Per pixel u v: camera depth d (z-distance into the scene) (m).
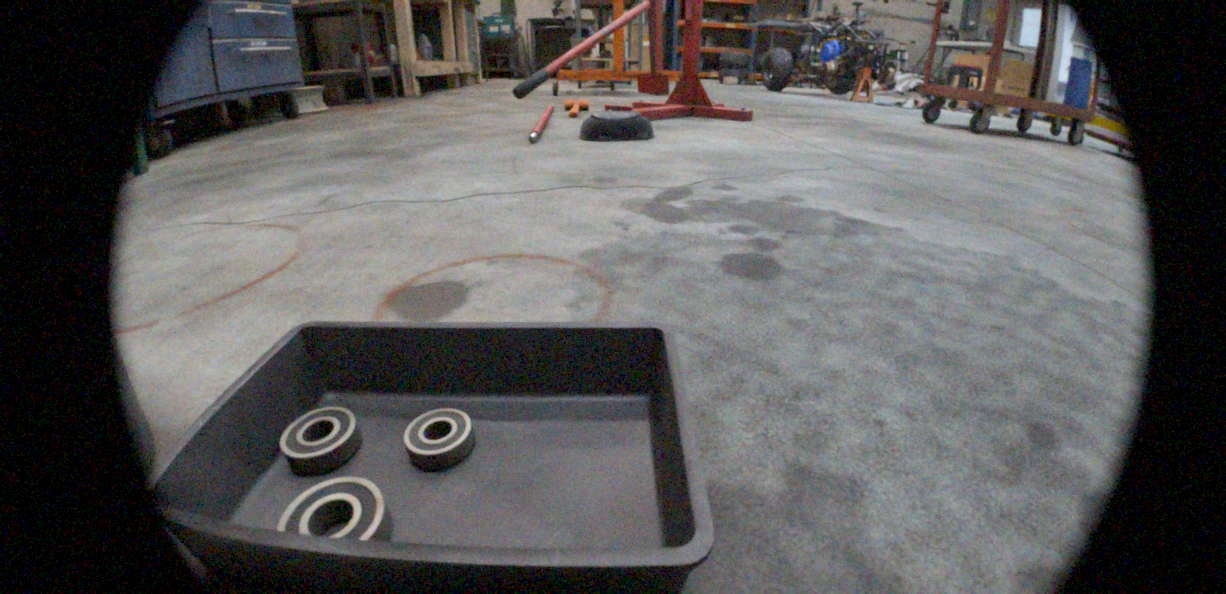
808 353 0.328
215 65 1.415
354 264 0.462
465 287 0.417
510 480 0.221
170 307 0.371
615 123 1.200
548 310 0.380
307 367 0.257
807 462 0.236
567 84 4.720
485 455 0.235
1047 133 2.299
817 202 0.696
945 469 0.228
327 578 0.151
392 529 0.193
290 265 0.459
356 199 0.689
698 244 0.524
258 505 0.196
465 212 0.625
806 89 5.073
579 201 0.680
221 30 1.413
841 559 0.186
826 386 0.294
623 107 1.525
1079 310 0.390
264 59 1.708
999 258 0.506
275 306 0.378
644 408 0.270
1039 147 1.596
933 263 0.486
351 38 3.350
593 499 0.213
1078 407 0.266
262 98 2.168
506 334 0.262
